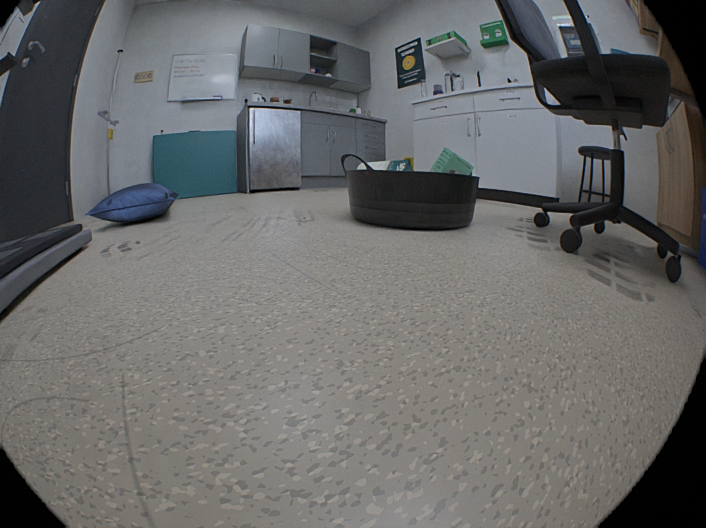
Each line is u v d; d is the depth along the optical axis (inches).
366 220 24.28
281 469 2.89
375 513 2.00
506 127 51.03
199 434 3.33
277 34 85.66
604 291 6.91
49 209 29.88
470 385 4.58
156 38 65.67
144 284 9.98
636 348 2.70
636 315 4.06
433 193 19.94
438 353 5.97
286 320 7.97
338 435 3.72
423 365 5.58
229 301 9.10
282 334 7.17
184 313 7.90
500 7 14.18
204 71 83.98
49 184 29.23
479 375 4.83
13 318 3.49
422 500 2.10
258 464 2.94
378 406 4.42
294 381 5.23
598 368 3.22
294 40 90.57
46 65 14.33
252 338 6.87
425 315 8.00
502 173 55.48
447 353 5.91
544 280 9.53
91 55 34.49
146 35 62.04
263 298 9.49
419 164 81.47
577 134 41.98
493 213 34.28
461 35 65.74
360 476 2.78
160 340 6.12
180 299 8.92
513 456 2.34
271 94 103.94
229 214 33.87
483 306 8.12
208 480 2.35
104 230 25.33
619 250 12.48
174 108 82.39
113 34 43.75
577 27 6.14
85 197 51.43
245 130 83.04
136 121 74.20
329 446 3.46
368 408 4.39
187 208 46.21
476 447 2.89
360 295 9.76
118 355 4.90
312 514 2.02
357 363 5.88
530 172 47.97
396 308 8.62
